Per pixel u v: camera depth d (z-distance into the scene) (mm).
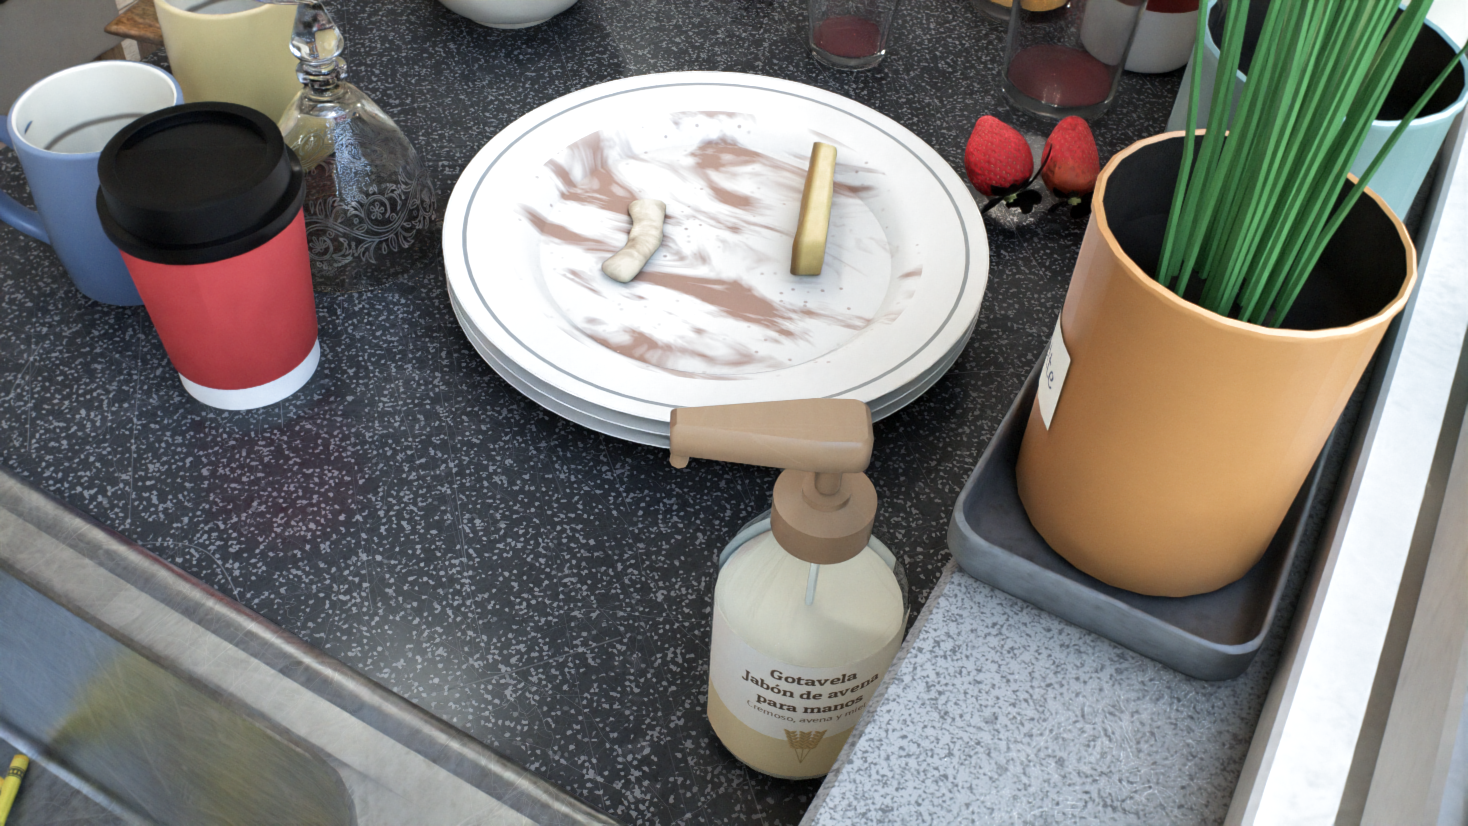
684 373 618
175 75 731
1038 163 798
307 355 642
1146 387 315
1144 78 865
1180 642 340
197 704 547
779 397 606
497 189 696
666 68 846
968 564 362
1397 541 348
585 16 882
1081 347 330
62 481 604
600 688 546
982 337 695
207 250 556
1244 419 310
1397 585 338
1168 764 333
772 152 751
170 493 602
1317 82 263
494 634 561
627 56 853
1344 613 332
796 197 725
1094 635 358
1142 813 324
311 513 599
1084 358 330
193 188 557
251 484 608
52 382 644
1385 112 393
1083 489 349
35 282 690
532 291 649
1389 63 264
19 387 641
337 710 531
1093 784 329
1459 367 394
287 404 642
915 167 725
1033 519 374
